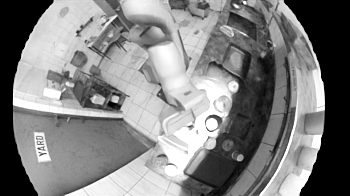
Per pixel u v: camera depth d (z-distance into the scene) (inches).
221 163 22.25
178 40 10.96
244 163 18.00
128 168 22.84
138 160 29.17
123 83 74.48
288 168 2.40
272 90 16.99
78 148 20.27
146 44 19.38
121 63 78.40
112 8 46.14
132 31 16.19
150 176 24.08
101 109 50.19
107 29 69.56
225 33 25.99
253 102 21.99
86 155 20.56
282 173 2.65
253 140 19.44
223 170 21.73
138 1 5.10
